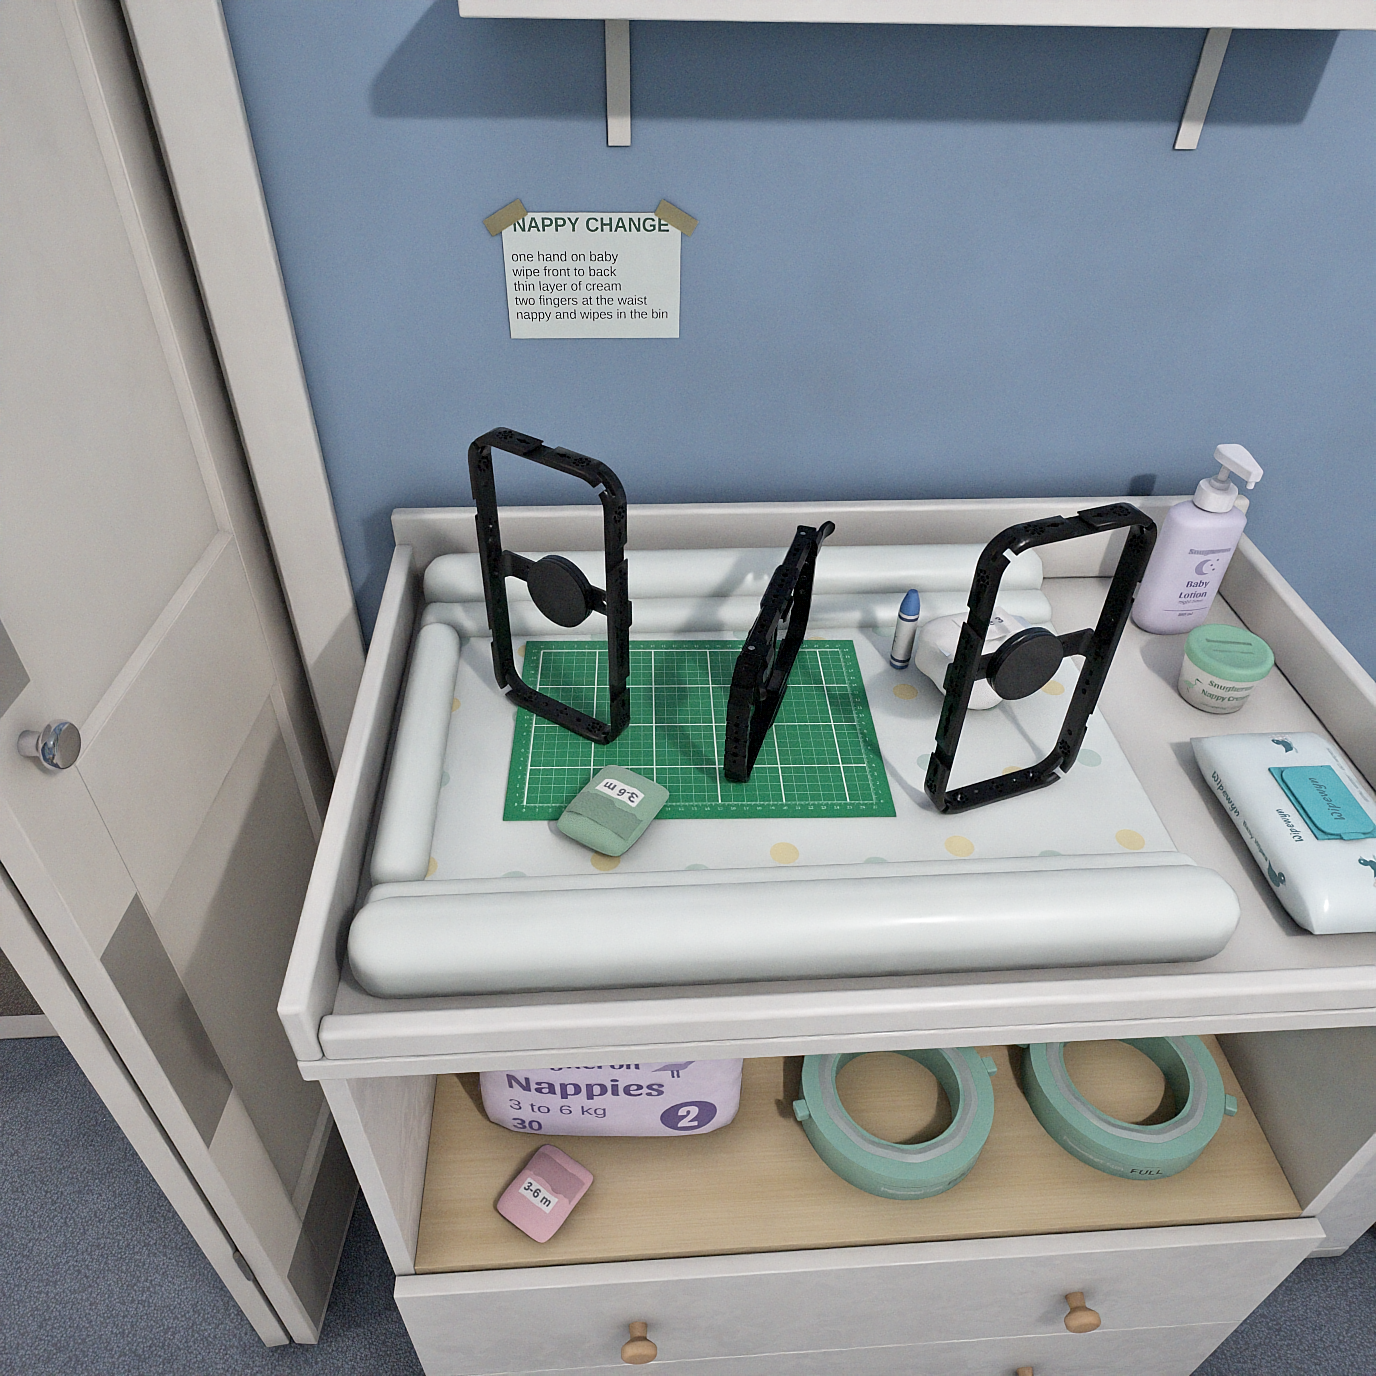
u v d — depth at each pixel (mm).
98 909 789
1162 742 913
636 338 937
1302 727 932
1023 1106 1050
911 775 844
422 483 1015
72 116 736
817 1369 1114
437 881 732
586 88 807
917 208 881
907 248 902
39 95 699
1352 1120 908
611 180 850
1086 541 1071
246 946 1080
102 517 792
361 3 762
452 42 781
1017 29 801
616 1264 939
